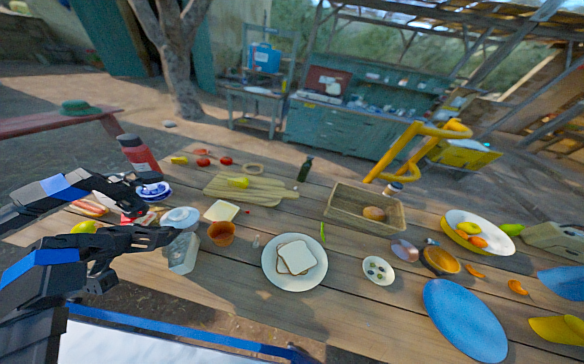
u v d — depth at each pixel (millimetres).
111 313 747
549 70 4913
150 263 503
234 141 2543
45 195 314
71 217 577
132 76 4573
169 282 473
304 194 852
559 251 761
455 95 2082
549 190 2860
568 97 5231
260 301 470
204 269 513
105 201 424
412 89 2112
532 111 5679
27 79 3256
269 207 750
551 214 2272
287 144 2735
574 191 2982
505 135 5846
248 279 509
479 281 619
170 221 523
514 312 551
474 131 5607
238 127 2973
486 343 467
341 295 513
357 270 582
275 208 749
